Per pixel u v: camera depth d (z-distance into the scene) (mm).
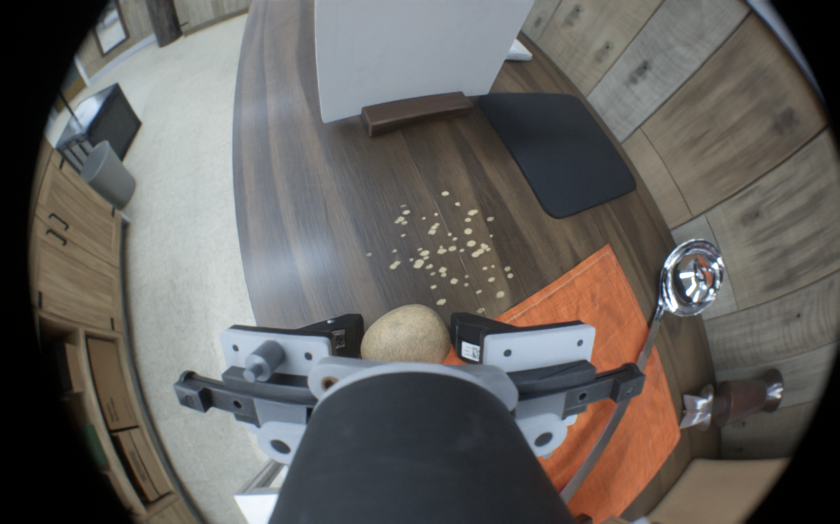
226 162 1078
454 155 236
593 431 176
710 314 248
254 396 70
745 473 85
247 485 399
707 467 148
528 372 87
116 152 799
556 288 213
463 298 194
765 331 162
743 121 149
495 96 276
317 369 63
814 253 90
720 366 230
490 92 283
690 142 227
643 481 164
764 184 148
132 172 892
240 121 199
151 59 1158
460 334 140
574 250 232
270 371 67
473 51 201
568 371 84
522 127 267
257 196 182
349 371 64
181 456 574
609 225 256
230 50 1346
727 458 179
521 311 198
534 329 94
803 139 78
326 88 176
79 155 556
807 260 101
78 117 452
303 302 166
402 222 202
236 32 1433
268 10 274
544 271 217
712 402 174
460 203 220
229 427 719
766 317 162
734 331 211
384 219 200
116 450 336
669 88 222
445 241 205
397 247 195
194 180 1003
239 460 676
